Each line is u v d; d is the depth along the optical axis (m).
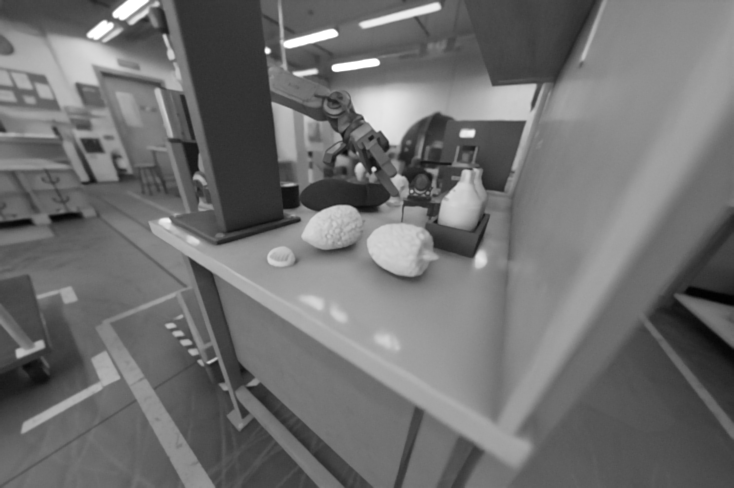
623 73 0.136
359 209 0.707
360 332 0.236
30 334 0.889
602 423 0.896
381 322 0.251
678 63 0.083
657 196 0.084
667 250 0.106
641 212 0.087
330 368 0.406
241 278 0.320
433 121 4.043
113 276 1.605
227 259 0.361
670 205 0.101
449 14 3.835
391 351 0.216
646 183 0.084
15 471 0.671
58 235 2.161
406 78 5.307
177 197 3.776
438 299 0.297
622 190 0.093
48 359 1.001
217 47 0.341
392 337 0.232
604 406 0.959
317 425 0.535
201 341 0.843
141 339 1.128
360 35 4.752
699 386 1.076
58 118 4.058
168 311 1.319
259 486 0.673
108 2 4.154
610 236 0.094
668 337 1.376
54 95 3.968
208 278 0.577
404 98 5.479
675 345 1.318
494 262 0.412
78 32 4.002
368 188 0.670
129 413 0.828
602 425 0.890
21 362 0.802
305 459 0.601
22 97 3.725
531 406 0.140
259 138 0.434
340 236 0.385
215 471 0.698
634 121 0.102
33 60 3.723
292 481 0.688
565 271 0.125
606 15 0.246
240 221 0.448
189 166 0.870
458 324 0.256
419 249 0.300
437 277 0.350
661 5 0.114
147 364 1.008
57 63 3.913
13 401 0.841
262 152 0.447
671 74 0.085
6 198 2.153
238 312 0.574
